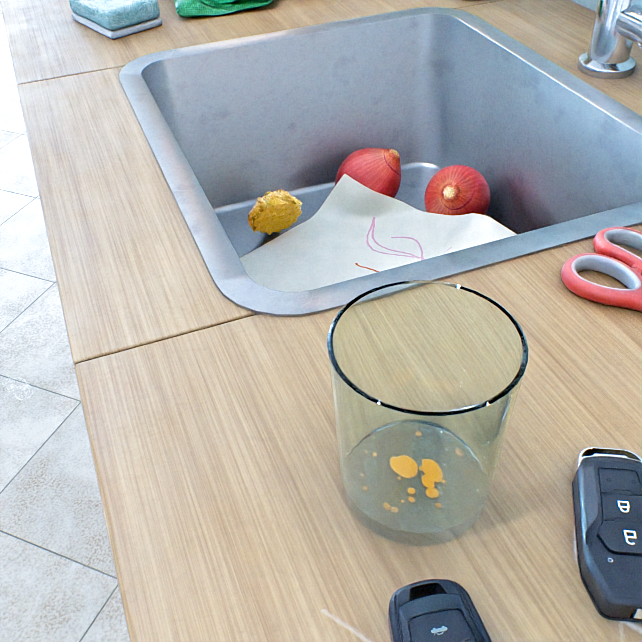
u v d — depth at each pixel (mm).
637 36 638
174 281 475
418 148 923
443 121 888
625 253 463
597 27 672
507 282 464
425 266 475
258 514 341
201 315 449
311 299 454
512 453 363
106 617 1256
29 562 1339
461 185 768
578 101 659
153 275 480
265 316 446
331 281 764
